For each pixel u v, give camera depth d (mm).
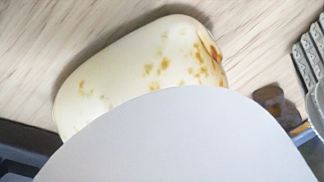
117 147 68
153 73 154
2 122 187
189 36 161
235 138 65
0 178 189
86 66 166
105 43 173
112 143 71
